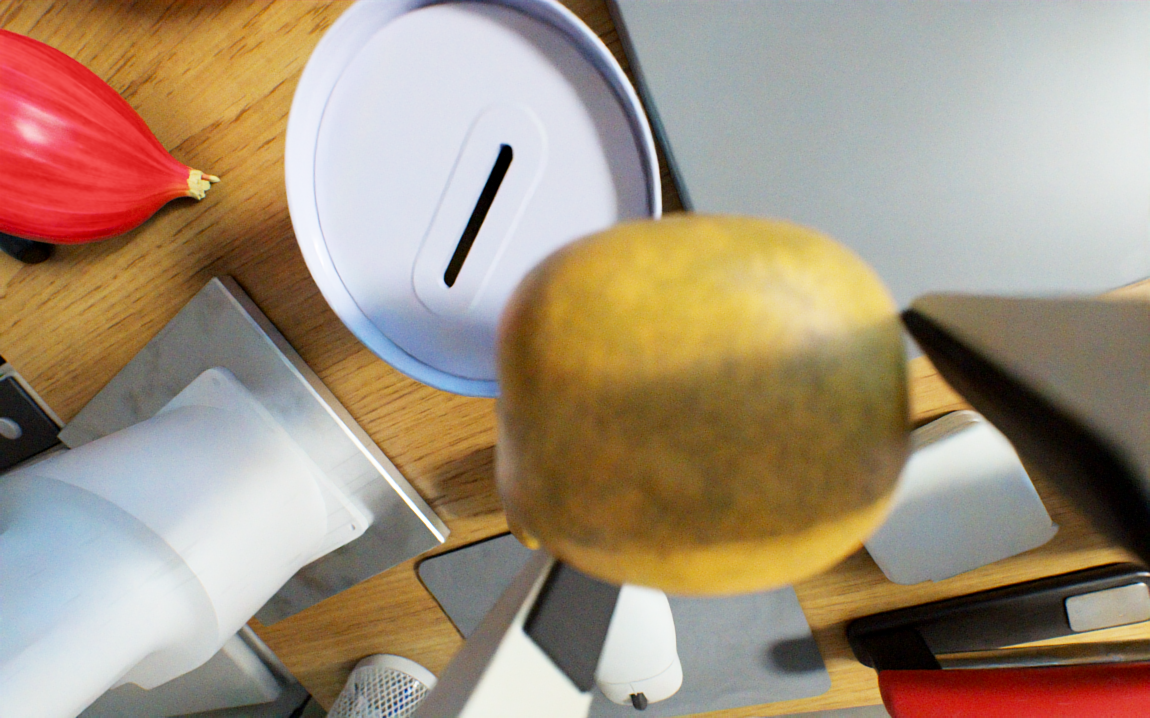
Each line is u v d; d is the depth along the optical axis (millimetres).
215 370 222
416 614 298
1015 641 223
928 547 200
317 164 90
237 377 228
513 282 93
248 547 200
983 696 189
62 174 146
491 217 88
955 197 141
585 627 55
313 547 250
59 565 160
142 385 240
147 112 192
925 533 197
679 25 135
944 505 190
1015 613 216
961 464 182
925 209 144
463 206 88
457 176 86
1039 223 140
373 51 80
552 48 76
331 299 96
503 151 171
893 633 230
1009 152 134
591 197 84
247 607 205
